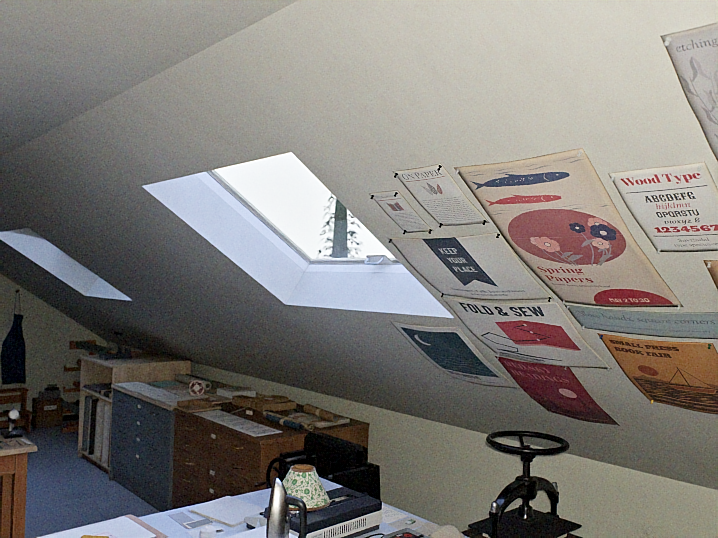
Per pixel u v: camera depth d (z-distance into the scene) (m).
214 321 4.731
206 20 1.646
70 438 7.475
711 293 1.733
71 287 6.340
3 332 7.886
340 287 3.332
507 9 1.267
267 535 2.354
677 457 2.831
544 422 3.252
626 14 1.159
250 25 1.671
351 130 1.862
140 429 5.508
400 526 2.880
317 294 3.430
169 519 2.889
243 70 1.857
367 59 1.576
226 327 4.717
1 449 3.726
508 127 1.550
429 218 2.079
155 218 3.352
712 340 1.923
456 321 2.683
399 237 2.285
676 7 1.106
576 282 1.963
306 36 1.607
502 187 1.737
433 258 2.268
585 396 2.684
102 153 2.918
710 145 1.313
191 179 3.204
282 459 3.756
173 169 2.699
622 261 1.761
